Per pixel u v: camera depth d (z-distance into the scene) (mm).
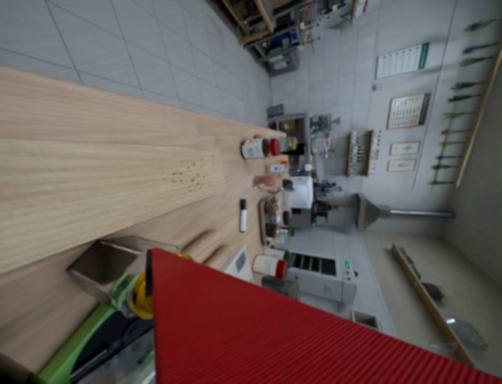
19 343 141
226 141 428
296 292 1979
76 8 803
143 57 1098
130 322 207
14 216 126
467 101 2546
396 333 1806
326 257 2481
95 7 868
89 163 166
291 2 1937
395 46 2626
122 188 193
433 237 3387
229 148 442
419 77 2642
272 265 571
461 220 2875
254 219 607
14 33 645
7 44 632
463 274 2455
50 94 155
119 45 970
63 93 162
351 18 2551
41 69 708
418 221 3437
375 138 3188
